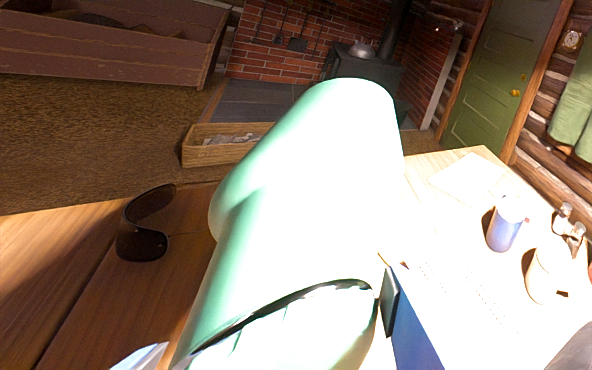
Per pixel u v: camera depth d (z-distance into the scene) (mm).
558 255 445
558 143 1290
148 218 291
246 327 58
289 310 63
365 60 1801
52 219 257
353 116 156
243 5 1718
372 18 2331
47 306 205
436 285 336
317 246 83
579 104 1162
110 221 275
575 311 401
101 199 760
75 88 1119
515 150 1550
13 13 993
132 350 202
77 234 254
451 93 2061
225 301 66
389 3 2389
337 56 1760
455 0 2433
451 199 546
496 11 1907
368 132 146
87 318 208
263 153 111
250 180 102
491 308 336
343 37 2198
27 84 1040
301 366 61
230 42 1729
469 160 739
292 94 1857
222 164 1047
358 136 137
